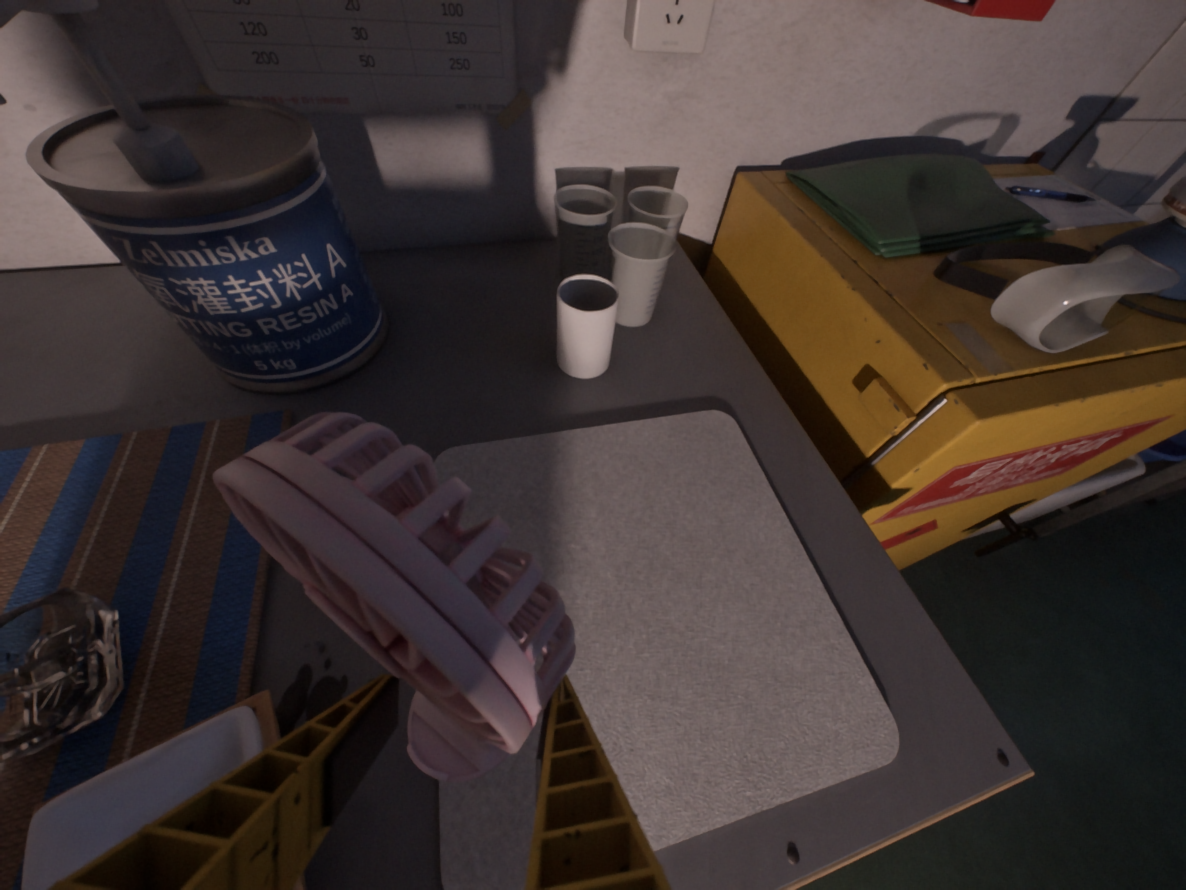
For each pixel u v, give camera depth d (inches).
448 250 22.81
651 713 11.15
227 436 14.78
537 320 20.11
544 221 23.83
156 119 12.88
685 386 18.43
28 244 18.53
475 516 13.93
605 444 16.09
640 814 9.95
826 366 19.76
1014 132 27.39
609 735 10.79
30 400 15.13
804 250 19.87
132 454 14.07
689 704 11.34
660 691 11.46
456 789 9.92
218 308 13.05
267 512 2.88
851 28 20.30
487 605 5.33
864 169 22.38
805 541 14.60
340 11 15.49
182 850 2.66
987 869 33.79
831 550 14.49
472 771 7.84
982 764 11.24
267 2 14.87
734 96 21.31
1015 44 22.96
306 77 16.63
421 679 3.59
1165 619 47.54
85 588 11.63
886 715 11.61
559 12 17.13
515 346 18.95
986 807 36.12
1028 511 39.70
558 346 17.47
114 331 17.37
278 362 15.08
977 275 16.35
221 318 13.34
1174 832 36.27
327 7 15.33
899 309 17.11
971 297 18.12
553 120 20.06
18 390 15.33
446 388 17.17
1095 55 24.67
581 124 20.50
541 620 3.52
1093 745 39.58
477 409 16.68
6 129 15.67
